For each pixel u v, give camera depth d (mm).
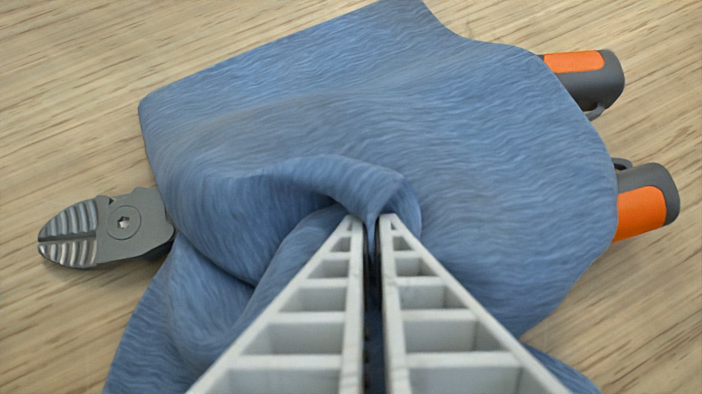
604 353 158
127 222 156
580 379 149
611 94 165
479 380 70
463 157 141
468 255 115
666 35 210
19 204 167
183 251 132
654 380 155
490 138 148
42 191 169
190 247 133
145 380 146
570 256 123
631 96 197
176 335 114
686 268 170
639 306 164
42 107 182
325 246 108
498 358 70
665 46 208
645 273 169
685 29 212
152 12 201
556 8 213
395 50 196
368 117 143
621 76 163
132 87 187
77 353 150
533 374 67
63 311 154
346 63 193
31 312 154
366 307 111
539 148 144
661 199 148
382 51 196
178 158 133
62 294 156
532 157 142
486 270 115
